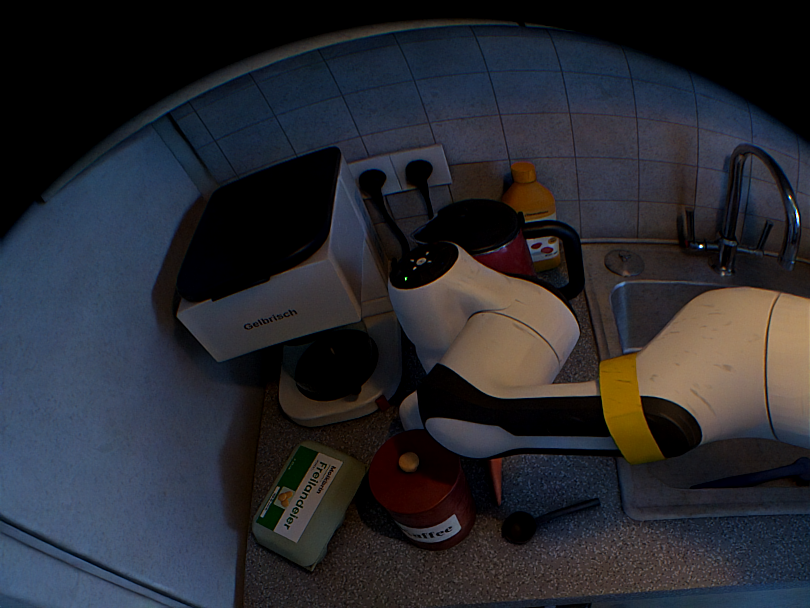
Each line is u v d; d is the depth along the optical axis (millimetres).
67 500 457
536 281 460
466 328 470
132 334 535
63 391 433
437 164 647
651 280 775
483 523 735
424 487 613
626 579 686
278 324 582
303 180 518
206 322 551
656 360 340
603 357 754
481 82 478
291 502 714
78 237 382
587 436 396
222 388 757
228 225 522
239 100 441
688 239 710
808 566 643
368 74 446
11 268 284
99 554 509
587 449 419
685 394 334
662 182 651
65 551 472
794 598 909
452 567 730
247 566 786
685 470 875
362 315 796
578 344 770
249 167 605
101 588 511
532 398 407
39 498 415
